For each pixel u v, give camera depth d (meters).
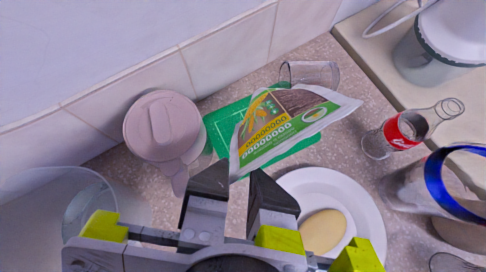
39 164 0.359
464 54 0.386
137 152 0.285
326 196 0.413
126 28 0.261
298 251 0.128
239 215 0.405
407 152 0.444
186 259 0.123
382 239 0.382
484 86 0.488
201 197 0.149
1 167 0.327
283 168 0.430
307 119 0.197
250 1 0.331
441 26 0.392
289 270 0.121
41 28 0.217
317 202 0.410
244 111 0.458
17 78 0.244
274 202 0.156
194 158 0.326
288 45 0.476
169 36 0.304
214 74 0.415
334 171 0.412
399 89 0.483
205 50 0.349
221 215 0.145
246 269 0.113
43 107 0.288
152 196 0.411
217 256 0.118
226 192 0.152
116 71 0.304
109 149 0.433
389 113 0.467
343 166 0.434
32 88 0.260
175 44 0.321
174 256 0.123
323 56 0.501
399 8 0.544
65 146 0.356
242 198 0.413
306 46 0.508
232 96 0.470
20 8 0.202
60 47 0.238
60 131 0.323
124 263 0.121
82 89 0.297
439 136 0.455
